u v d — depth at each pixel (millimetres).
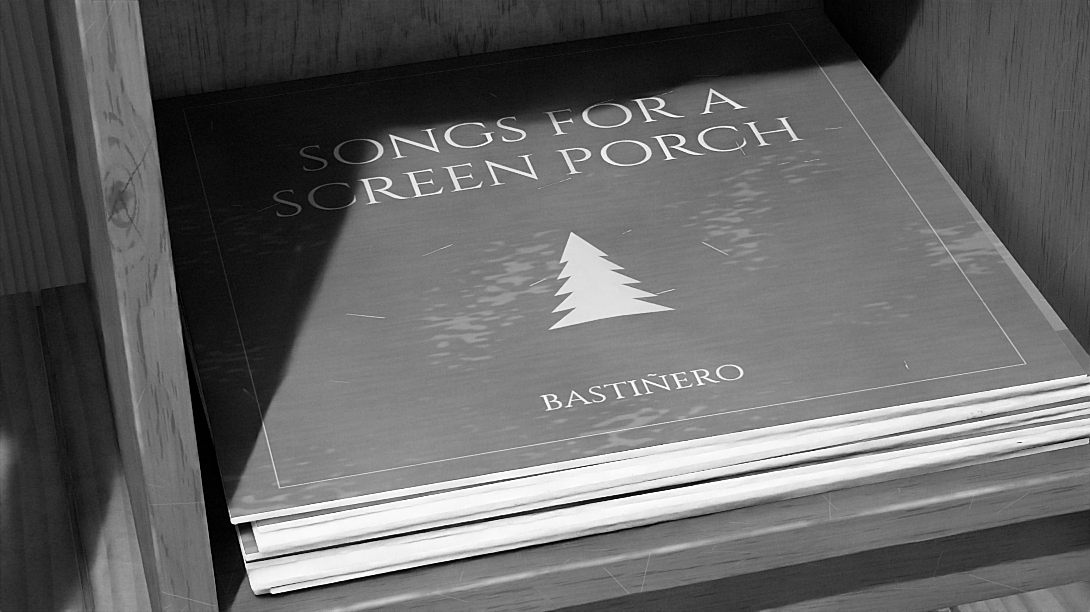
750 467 974
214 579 927
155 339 870
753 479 981
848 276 1053
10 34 1207
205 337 1034
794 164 1128
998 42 1078
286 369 1013
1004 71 1077
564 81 1197
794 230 1083
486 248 1081
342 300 1052
